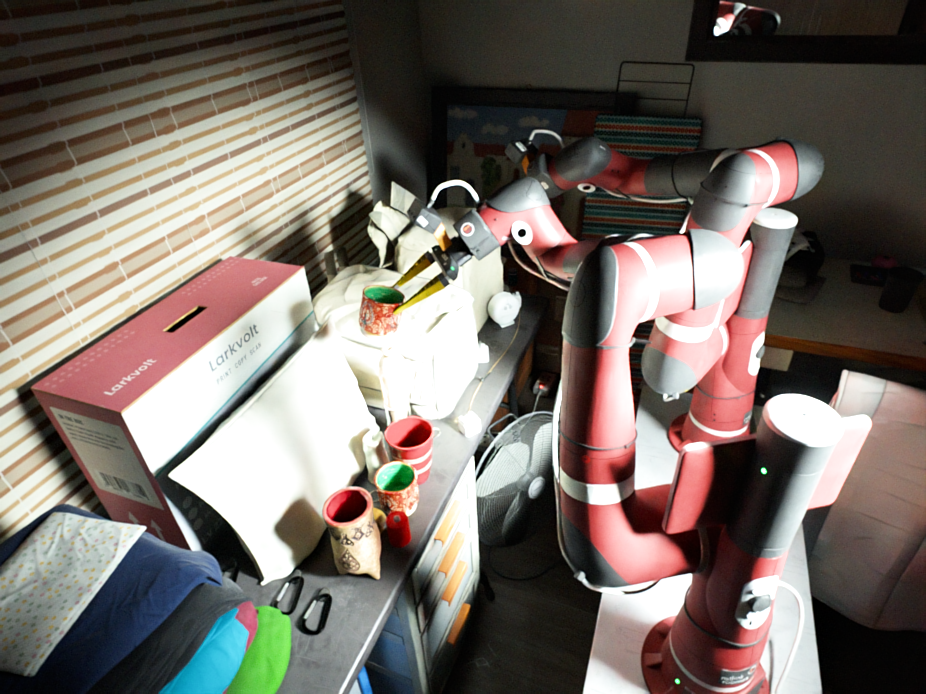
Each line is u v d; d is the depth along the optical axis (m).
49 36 0.931
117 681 0.701
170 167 1.177
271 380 1.147
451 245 1.098
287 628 0.992
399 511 1.124
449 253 1.097
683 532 0.829
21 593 0.761
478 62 2.114
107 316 1.105
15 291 0.944
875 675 1.590
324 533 1.166
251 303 1.146
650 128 1.932
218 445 1.010
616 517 0.802
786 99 1.826
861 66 1.712
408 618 1.243
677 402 1.605
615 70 1.961
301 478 1.112
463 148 2.268
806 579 1.157
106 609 0.742
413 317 1.382
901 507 1.246
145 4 1.071
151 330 1.081
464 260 1.107
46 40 0.927
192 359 1.010
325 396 1.208
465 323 1.432
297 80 1.485
